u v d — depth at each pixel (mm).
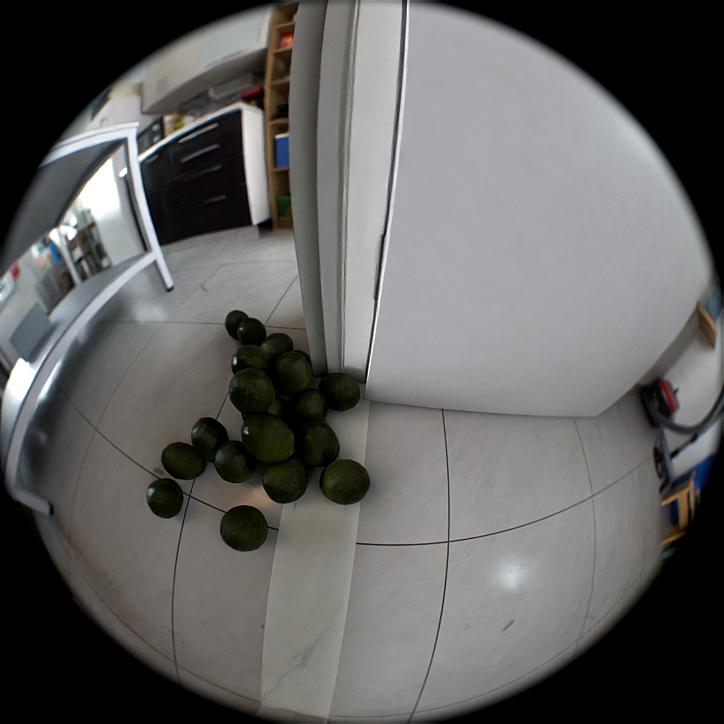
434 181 123
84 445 219
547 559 164
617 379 231
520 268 162
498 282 181
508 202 118
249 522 198
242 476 252
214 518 235
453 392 343
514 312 203
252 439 228
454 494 289
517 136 66
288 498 239
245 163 695
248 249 964
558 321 192
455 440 355
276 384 315
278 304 606
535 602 103
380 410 395
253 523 200
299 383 320
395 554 227
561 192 86
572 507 222
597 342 191
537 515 235
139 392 366
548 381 281
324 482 252
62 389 288
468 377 306
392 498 289
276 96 503
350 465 260
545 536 200
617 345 177
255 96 469
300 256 238
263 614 136
